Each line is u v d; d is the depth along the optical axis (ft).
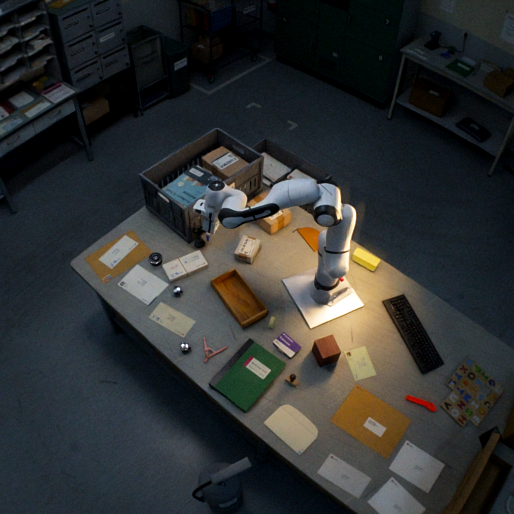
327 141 14.404
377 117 15.315
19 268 11.298
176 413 9.134
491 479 5.788
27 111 11.280
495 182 13.498
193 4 13.839
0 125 10.964
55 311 10.547
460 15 12.498
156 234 8.680
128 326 10.355
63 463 8.355
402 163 13.855
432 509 5.614
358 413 6.588
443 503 5.654
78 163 13.744
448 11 12.703
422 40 13.644
